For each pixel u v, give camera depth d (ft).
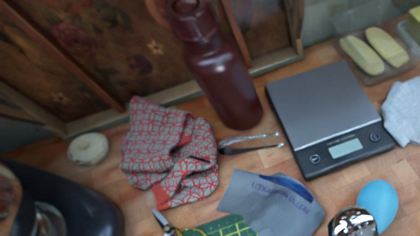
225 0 1.051
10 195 0.731
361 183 1.146
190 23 0.802
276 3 1.199
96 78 1.130
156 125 1.195
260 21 1.235
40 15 0.899
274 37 1.332
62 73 1.066
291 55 1.394
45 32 0.932
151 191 1.143
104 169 1.187
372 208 0.910
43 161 1.207
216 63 0.917
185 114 1.200
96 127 1.239
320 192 1.132
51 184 1.034
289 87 1.253
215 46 0.897
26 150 1.230
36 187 1.028
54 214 0.969
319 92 1.239
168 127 1.195
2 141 1.218
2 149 1.248
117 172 1.181
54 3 0.889
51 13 0.906
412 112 1.227
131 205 1.119
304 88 1.249
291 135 1.149
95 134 1.193
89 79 1.077
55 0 0.884
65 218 0.978
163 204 1.079
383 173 1.163
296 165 1.184
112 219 1.006
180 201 1.091
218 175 1.161
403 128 1.156
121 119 1.260
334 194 1.128
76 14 0.936
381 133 1.167
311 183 1.149
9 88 1.024
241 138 1.129
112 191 1.145
